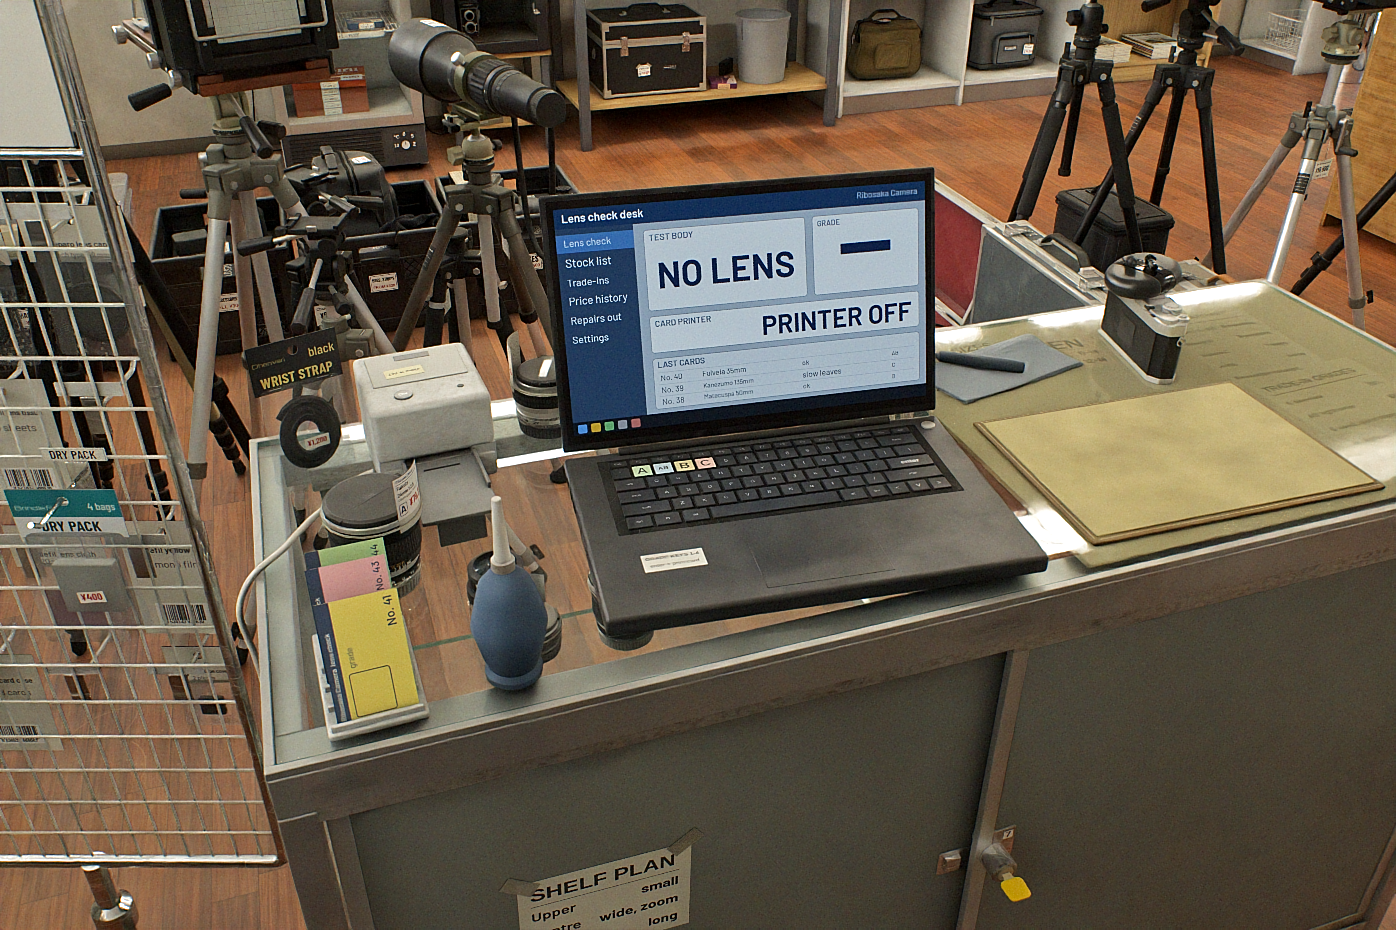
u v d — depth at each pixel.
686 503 1.000
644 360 1.055
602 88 4.896
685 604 0.889
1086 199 3.159
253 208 2.100
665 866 0.989
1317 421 1.161
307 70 1.805
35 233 0.863
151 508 2.656
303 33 1.767
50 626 1.055
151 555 1.074
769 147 4.926
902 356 1.108
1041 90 5.613
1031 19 5.518
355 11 4.693
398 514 0.877
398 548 0.894
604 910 0.992
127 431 2.945
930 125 5.199
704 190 1.027
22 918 1.745
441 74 2.143
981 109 5.416
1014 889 1.075
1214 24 2.752
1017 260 2.600
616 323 1.040
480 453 1.054
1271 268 2.953
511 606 0.799
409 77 2.210
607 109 5.339
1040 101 5.533
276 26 1.744
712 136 5.057
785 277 1.063
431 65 2.148
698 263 1.042
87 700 1.102
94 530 0.955
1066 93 2.774
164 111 4.746
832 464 1.054
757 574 0.920
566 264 1.017
